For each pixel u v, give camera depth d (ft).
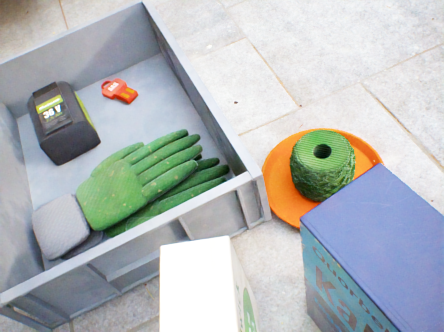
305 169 1.567
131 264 1.524
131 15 2.186
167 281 1.011
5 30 3.011
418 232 0.824
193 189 1.757
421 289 0.763
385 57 2.127
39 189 2.017
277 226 1.717
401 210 0.857
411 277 0.778
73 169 2.046
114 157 1.861
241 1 2.644
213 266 1.009
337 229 0.861
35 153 2.162
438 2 2.277
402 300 0.759
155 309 1.623
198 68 2.363
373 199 0.883
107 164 1.843
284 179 1.816
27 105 2.112
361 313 0.879
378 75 2.068
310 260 1.009
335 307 1.057
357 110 1.971
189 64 1.796
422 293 0.759
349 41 2.245
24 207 1.864
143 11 2.197
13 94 2.233
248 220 1.605
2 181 1.771
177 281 1.006
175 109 2.139
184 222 1.430
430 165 1.735
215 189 1.408
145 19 2.235
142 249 1.490
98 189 1.768
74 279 1.448
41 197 1.986
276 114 2.056
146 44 2.348
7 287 1.409
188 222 1.486
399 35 2.195
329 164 1.554
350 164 1.563
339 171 1.544
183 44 2.513
